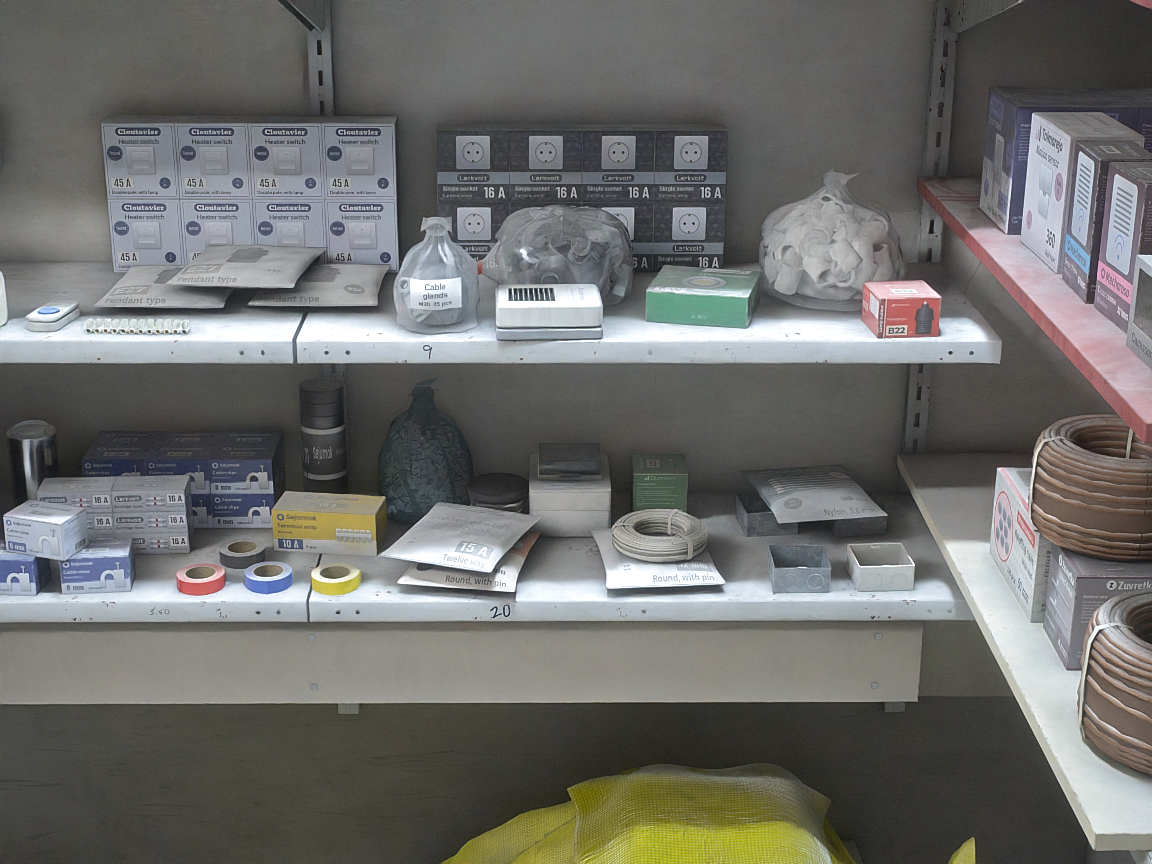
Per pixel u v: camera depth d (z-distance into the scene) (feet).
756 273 7.368
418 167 7.946
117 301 7.217
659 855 7.727
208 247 7.698
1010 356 8.292
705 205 7.774
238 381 8.281
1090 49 7.807
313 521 7.696
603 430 8.391
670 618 7.353
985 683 8.885
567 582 7.480
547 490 7.841
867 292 7.087
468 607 7.322
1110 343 5.595
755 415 8.375
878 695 7.557
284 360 6.943
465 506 7.886
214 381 8.279
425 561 7.332
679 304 7.107
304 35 7.738
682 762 9.016
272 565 7.491
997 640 6.561
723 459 8.450
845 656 7.491
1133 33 7.786
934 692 8.898
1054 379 8.335
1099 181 5.871
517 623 7.416
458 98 7.842
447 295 6.925
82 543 7.368
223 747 8.949
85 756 8.956
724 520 8.111
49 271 7.848
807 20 7.747
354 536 7.696
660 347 6.946
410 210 8.013
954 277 8.157
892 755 9.020
